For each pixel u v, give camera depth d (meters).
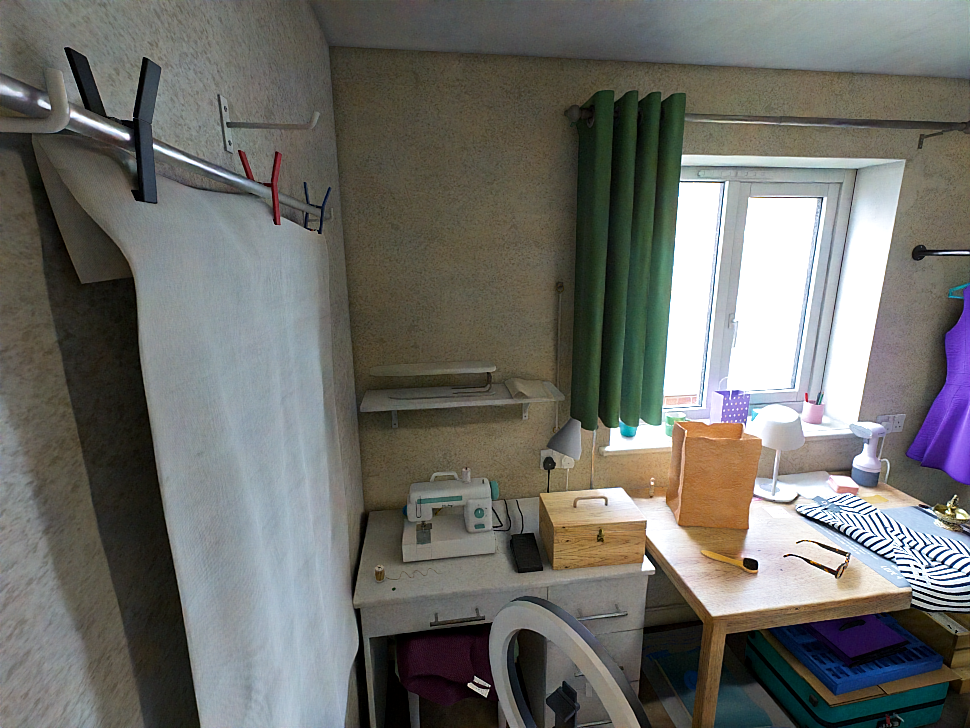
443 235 1.661
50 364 0.320
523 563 1.489
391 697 1.851
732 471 1.631
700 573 1.455
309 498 0.842
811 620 1.401
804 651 1.719
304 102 1.111
